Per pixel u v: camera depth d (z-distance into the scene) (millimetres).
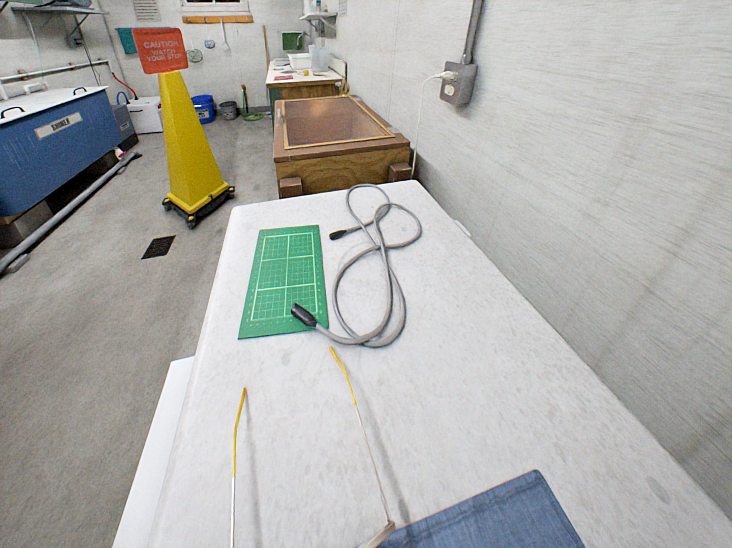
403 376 275
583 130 376
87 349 924
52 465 677
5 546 571
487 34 535
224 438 236
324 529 192
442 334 312
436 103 732
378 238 440
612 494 204
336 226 486
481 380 271
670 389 308
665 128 295
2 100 1690
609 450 225
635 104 319
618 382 359
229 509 201
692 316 286
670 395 309
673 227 295
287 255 423
